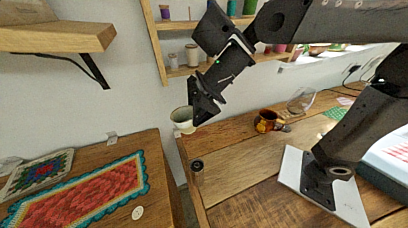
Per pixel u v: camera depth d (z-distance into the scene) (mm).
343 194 425
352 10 182
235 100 686
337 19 188
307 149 562
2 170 440
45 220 337
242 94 678
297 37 207
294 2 187
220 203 410
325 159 368
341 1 180
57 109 405
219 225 371
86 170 423
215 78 269
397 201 438
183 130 342
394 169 432
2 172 434
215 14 218
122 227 315
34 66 336
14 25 184
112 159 449
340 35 198
